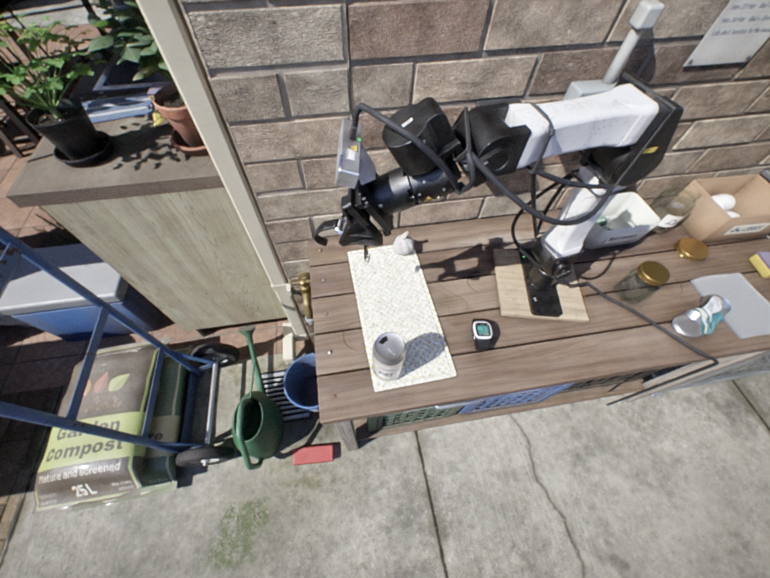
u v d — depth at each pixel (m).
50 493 1.109
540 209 0.969
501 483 1.272
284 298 1.178
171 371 1.396
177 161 0.898
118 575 1.120
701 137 0.831
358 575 1.124
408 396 0.681
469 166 0.370
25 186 0.841
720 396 1.455
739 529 1.198
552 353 0.733
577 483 1.273
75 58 3.129
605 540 1.179
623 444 1.348
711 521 1.211
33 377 1.484
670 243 0.908
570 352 0.735
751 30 0.621
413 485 1.267
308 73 0.564
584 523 1.205
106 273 1.368
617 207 0.931
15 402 1.425
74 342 1.576
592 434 1.368
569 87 0.646
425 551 1.159
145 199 0.895
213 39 0.504
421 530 1.192
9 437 1.351
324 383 0.694
